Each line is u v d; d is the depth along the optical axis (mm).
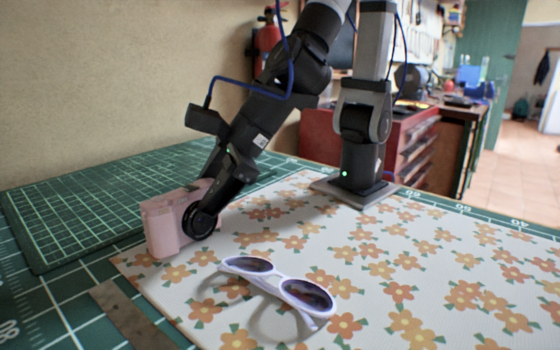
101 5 651
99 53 679
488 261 376
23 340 252
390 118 535
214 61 960
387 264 380
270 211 511
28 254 366
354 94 535
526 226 461
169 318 291
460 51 3978
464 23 3838
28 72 573
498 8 3546
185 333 274
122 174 647
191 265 373
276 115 384
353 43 1629
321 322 293
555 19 4974
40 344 249
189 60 887
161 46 804
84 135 700
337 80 1598
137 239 423
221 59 980
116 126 761
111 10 672
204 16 885
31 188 563
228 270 344
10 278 326
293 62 361
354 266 377
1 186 579
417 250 407
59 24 595
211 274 359
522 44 6834
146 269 360
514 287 327
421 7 2331
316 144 1302
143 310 299
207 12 889
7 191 546
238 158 363
